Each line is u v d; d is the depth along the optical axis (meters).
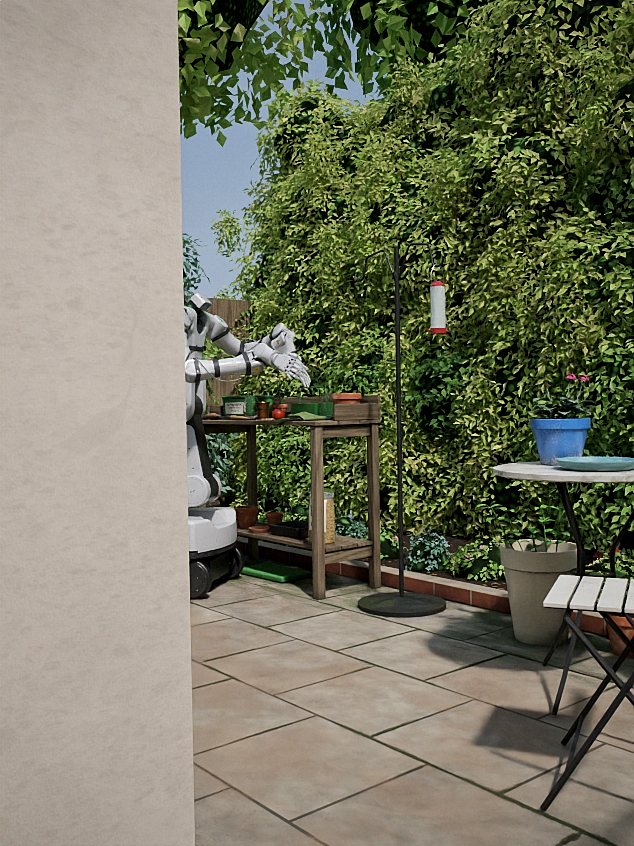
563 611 3.150
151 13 0.823
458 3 8.891
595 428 4.754
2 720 0.736
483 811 1.894
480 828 1.819
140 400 0.818
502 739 2.293
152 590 0.828
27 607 0.749
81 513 0.781
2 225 0.733
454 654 3.066
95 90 0.787
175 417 0.843
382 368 5.957
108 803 0.800
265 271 7.685
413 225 5.903
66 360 0.771
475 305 5.514
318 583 3.940
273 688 2.734
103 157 0.792
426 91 6.620
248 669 2.934
